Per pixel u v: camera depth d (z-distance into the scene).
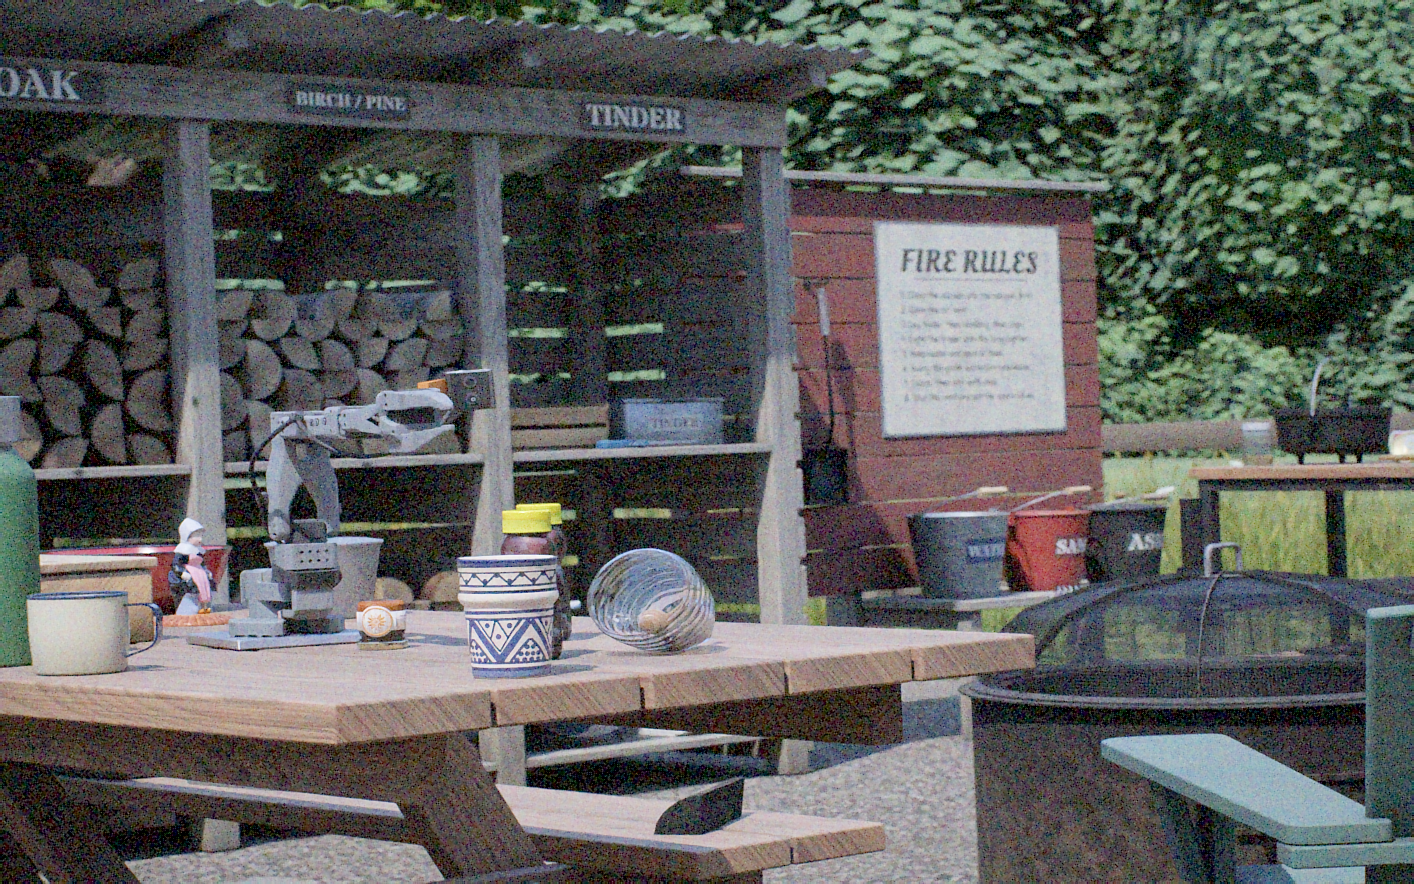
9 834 4.468
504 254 7.786
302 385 6.572
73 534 6.711
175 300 6.350
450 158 7.735
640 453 7.118
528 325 7.831
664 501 7.776
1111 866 4.680
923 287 8.506
